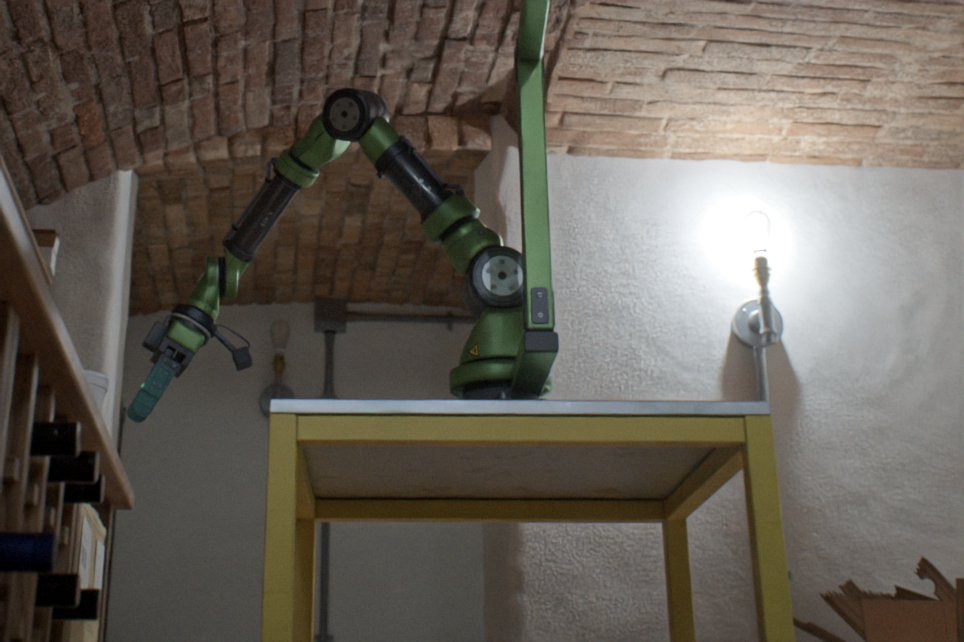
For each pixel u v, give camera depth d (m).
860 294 3.460
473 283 1.958
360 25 3.128
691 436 1.647
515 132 3.558
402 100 3.495
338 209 4.108
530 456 1.862
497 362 1.892
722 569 3.172
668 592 2.086
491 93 3.474
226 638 4.436
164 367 2.068
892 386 3.375
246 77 3.234
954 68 3.287
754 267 3.356
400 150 2.053
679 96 3.384
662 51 3.243
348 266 4.586
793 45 3.208
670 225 3.491
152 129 3.306
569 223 3.474
